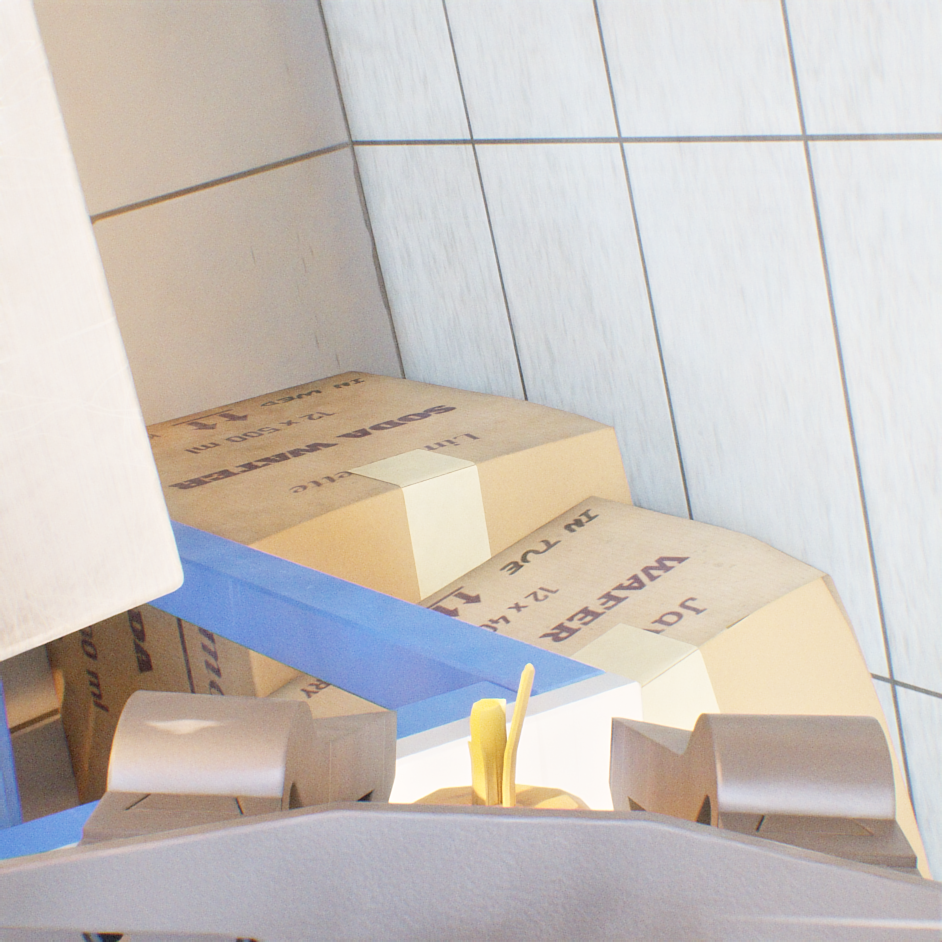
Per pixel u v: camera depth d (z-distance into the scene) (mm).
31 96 333
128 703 223
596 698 567
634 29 1082
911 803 1106
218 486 1123
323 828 177
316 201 1362
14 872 178
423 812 177
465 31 1214
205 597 755
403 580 1069
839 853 204
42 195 336
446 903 178
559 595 1026
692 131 1070
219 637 1051
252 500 1084
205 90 1306
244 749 218
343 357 1389
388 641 642
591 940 178
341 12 1326
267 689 1033
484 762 278
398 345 1410
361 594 693
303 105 1347
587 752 567
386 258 1384
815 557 1104
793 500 1103
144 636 1141
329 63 1354
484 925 178
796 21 978
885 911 177
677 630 948
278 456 1173
